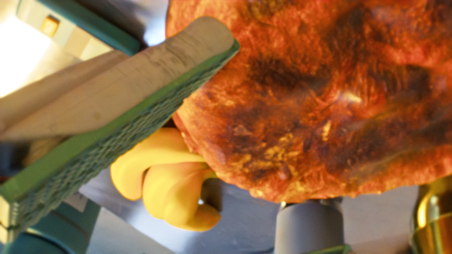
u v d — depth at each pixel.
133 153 0.380
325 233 0.404
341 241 0.412
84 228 1.057
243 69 0.152
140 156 0.378
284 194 0.237
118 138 0.084
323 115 0.190
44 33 0.292
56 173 0.066
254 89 0.161
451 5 0.130
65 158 0.067
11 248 0.925
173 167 0.394
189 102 0.170
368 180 0.238
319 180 0.229
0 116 0.068
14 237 0.101
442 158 0.220
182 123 0.208
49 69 0.354
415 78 0.170
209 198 0.491
